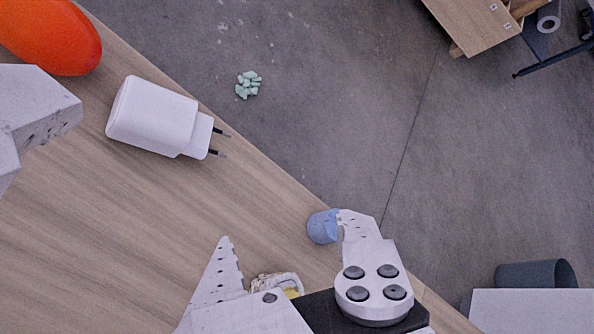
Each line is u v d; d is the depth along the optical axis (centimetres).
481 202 225.4
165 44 131.9
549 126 309.9
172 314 27.7
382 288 10.8
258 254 32.8
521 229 245.5
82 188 26.2
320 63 173.8
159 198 29.0
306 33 173.0
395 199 182.3
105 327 25.2
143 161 29.0
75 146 26.6
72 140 26.5
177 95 27.6
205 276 14.1
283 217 35.1
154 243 28.1
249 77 144.4
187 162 31.0
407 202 186.8
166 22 134.0
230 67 145.2
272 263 33.3
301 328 10.1
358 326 10.6
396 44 211.8
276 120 152.1
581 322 145.7
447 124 223.3
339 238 17.4
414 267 179.2
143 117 25.7
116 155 28.0
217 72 141.4
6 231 23.3
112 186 27.3
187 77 133.9
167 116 26.7
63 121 12.3
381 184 179.0
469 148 231.3
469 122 238.2
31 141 11.0
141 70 30.5
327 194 158.6
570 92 356.8
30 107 10.5
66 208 25.4
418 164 198.7
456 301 191.3
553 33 366.8
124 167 28.1
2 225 23.3
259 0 161.2
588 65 408.4
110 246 26.4
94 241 25.9
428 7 223.1
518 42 312.2
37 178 24.9
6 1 22.2
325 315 11.1
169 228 29.0
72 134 26.6
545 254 256.5
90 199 26.4
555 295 158.3
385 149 186.3
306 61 169.0
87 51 24.6
